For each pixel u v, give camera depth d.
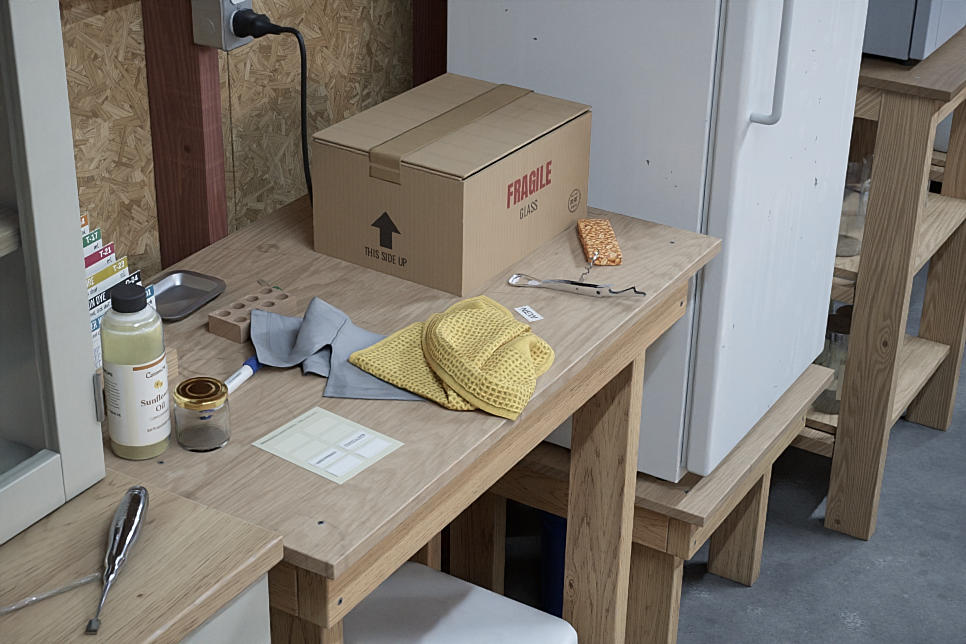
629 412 2.272
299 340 1.880
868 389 3.014
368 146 2.045
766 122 2.213
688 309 2.356
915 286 4.138
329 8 2.411
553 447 2.612
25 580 1.472
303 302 2.017
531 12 2.303
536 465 2.576
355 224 2.091
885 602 2.972
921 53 2.775
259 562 1.520
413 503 1.643
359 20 2.485
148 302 1.823
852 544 3.131
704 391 2.396
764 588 3.001
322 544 1.566
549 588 2.872
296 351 1.875
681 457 2.474
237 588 1.499
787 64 2.174
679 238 2.211
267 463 1.690
